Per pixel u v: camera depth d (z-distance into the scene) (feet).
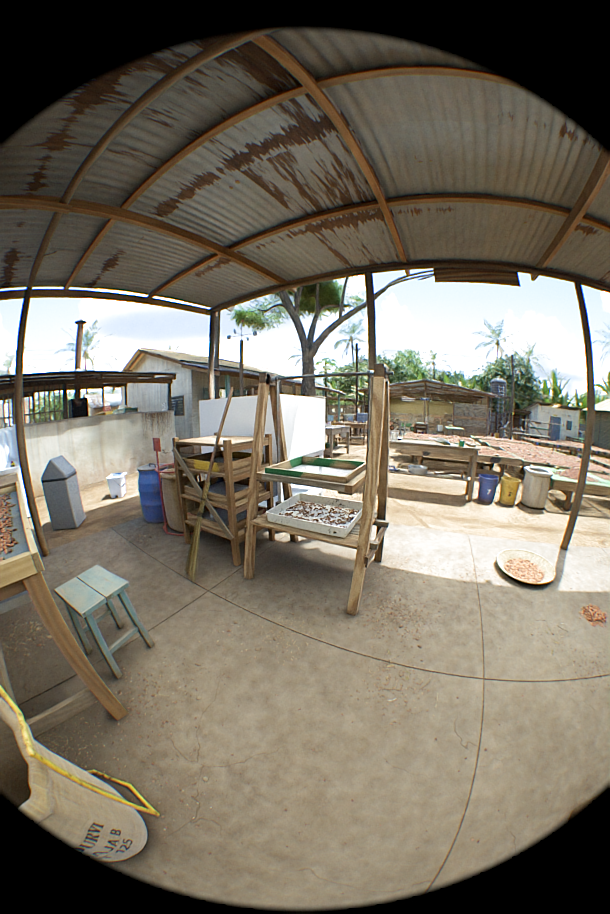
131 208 3.250
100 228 3.455
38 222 1.963
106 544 6.820
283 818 1.032
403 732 2.126
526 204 2.259
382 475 5.588
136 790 0.967
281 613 4.746
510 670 2.586
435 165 2.341
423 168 2.542
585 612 2.939
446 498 11.362
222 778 1.510
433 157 2.123
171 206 3.677
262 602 5.058
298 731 2.310
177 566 6.176
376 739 2.095
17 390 4.372
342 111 1.369
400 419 73.461
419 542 7.436
